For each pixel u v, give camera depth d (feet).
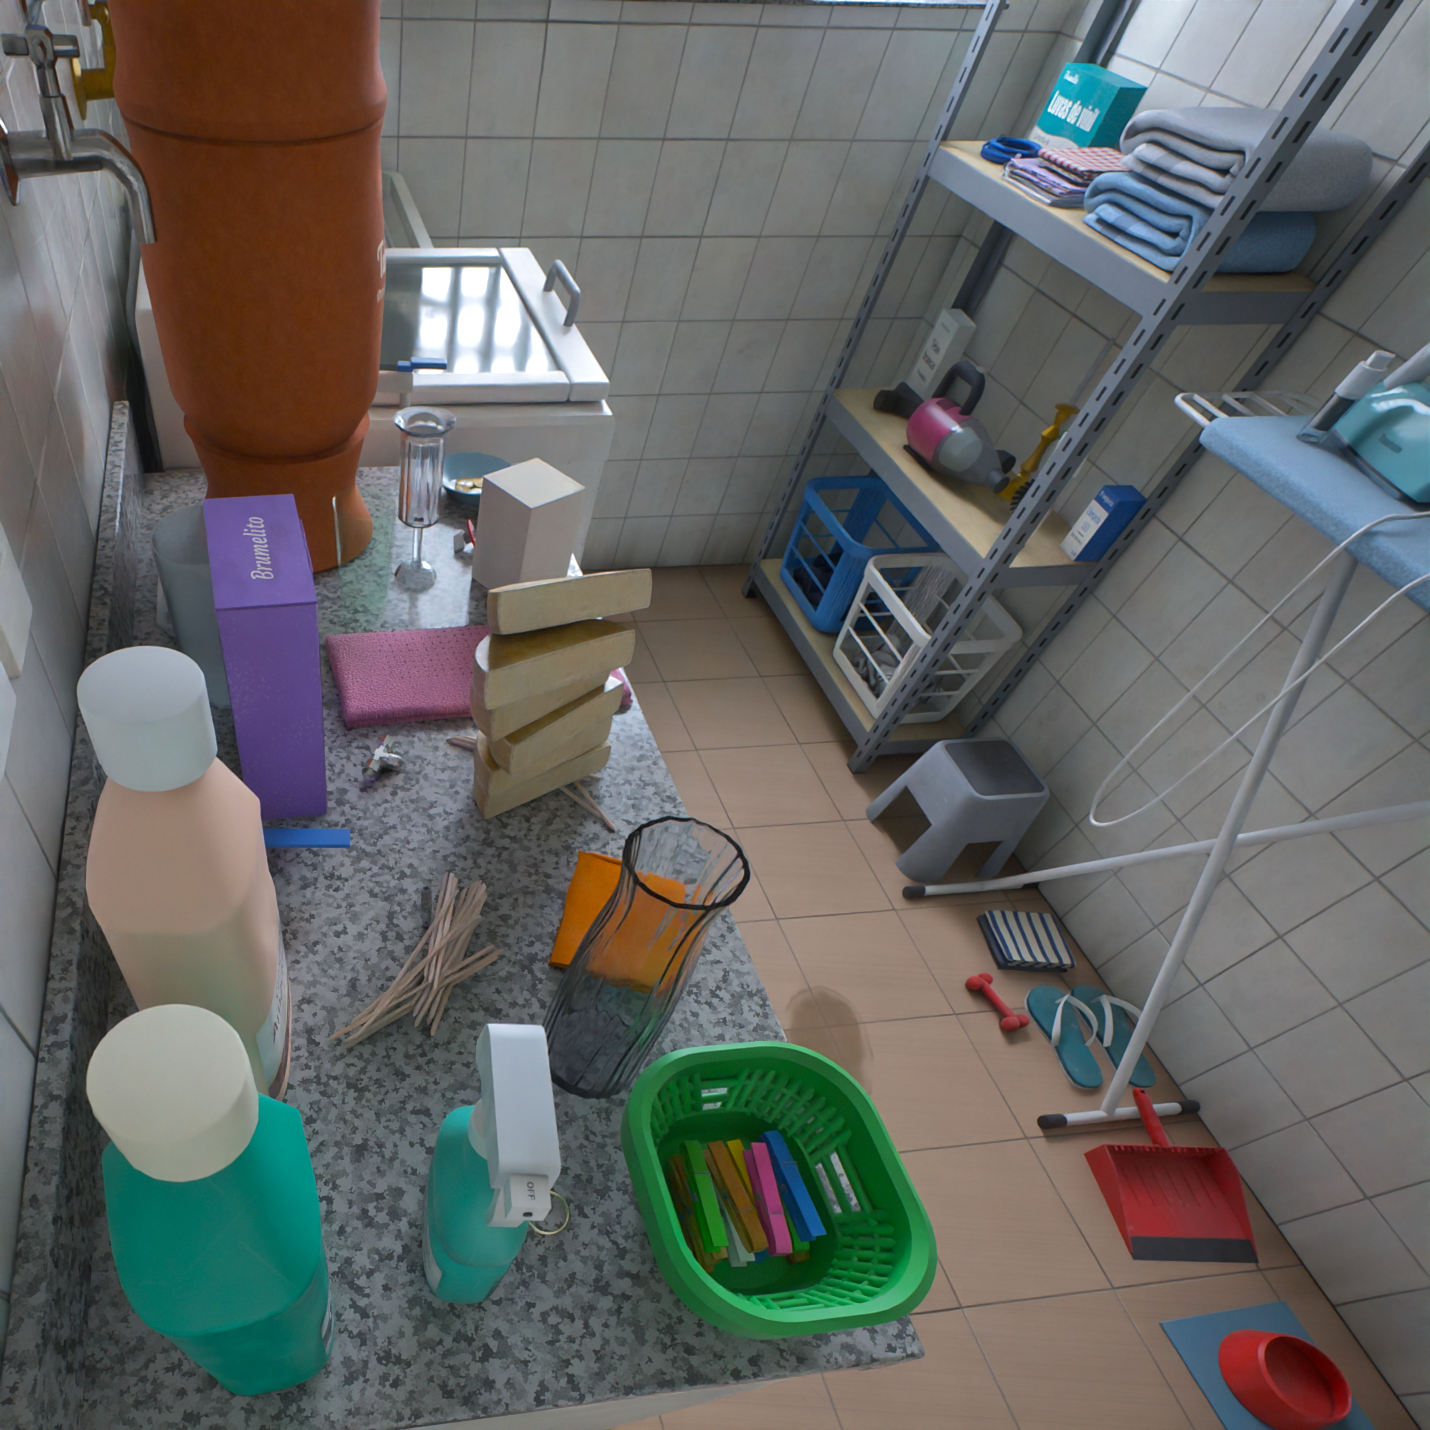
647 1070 1.598
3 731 1.503
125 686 1.060
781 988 5.611
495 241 5.999
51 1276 1.381
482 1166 1.205
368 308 2.366
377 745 2.399
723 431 7.310
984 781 5.696
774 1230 1.544
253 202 2.055
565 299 6.347
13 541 1.750
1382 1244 4.325
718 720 7.101
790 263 6.322
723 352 6.787
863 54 5.406
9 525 1.733
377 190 2.221
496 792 2.197
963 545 5.486
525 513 2.591
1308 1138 4.609
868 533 7.577
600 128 5.561
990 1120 5.121
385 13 5.012
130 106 1.997
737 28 5.239
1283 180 3.862
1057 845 5.972
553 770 2.269
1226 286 4.123
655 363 6.792
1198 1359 4.384
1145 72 4.936
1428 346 3.435
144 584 2.862
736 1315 1.353
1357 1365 4.404
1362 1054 4.336
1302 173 3.858
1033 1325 4.467
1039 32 5.420
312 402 2.452
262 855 1.351
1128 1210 4.819
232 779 1.237
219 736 2.455
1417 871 4.056
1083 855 5.781
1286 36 4.264
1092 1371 4.349
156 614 2.677
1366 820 3.848
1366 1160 4.360
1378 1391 4.337
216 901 1.168
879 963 5.750
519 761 2.076
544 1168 0.960
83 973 1.742
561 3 5.062
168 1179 0.895
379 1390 1.515
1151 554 5.152
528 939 2.083
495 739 2.017
